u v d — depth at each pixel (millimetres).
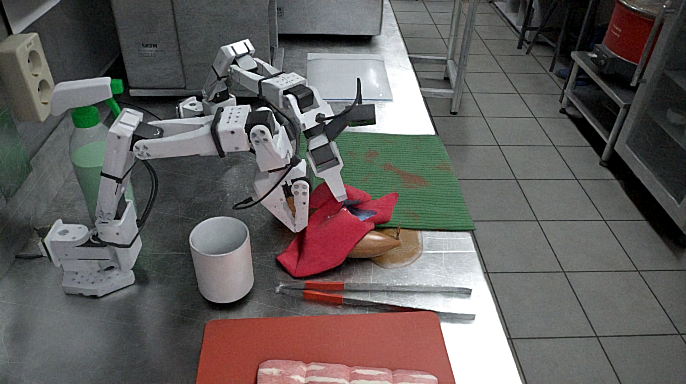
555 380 1587
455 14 3024
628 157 2302
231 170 939
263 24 1041
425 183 925
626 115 2382
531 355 1658
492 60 3569
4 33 736
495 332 671
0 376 593
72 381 593
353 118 731
